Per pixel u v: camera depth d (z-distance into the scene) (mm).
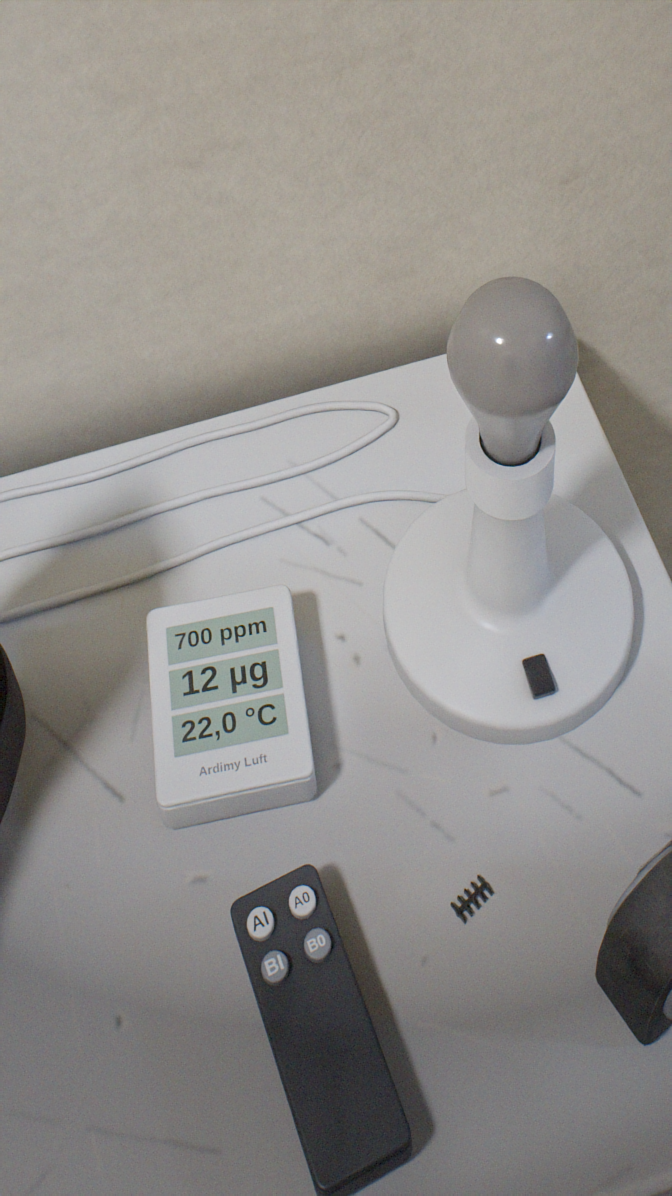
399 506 843
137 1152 651
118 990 691
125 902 715
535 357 628
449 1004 678
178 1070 669
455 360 647
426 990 682
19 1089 669
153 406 897
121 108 748
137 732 768
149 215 799
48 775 757
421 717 763
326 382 926
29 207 773
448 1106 654
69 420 885
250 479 855
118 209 790
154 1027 680
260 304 866
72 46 717
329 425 882
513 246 892
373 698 771
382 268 874
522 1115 650
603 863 713
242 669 753
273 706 740
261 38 744
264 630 766
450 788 739
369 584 813
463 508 815
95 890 720
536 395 634
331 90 777
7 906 718
